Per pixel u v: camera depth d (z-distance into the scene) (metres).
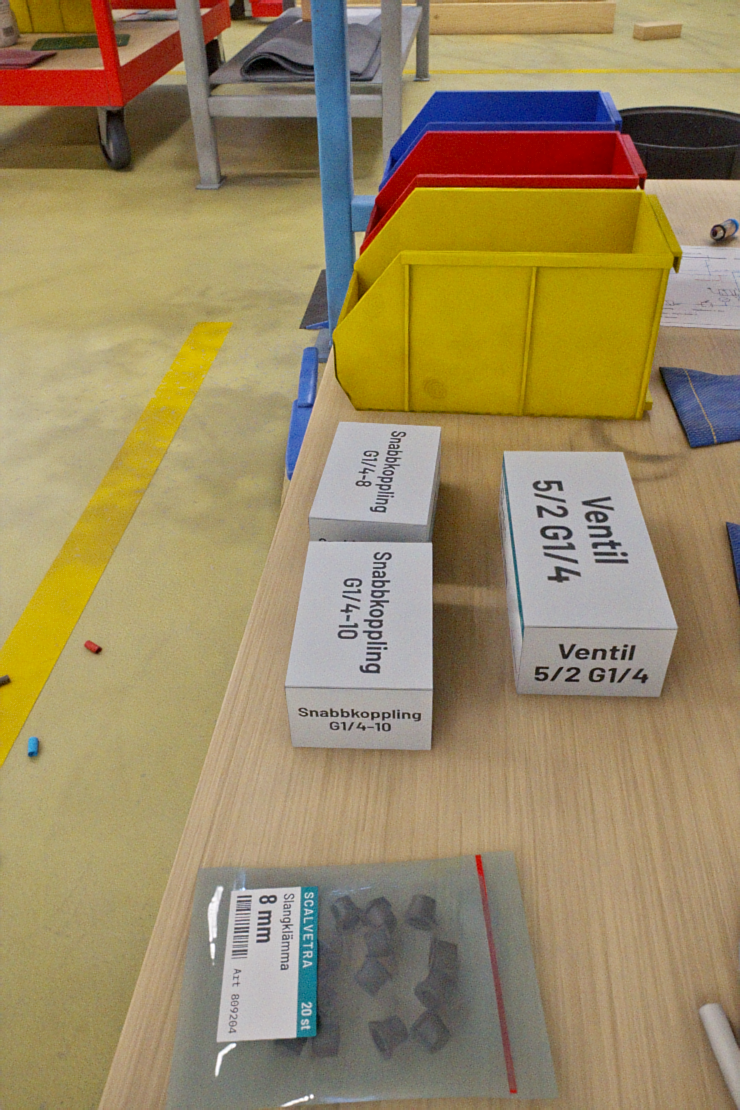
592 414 0.688
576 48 3.129
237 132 2.333
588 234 0.739
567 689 0.468
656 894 0.381
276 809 0.419
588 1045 0.334
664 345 0.786
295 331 1.382
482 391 0.686
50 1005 0.587
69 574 0.933
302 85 2.760
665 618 0.442
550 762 0.436
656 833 0.404
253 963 0.343
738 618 0.513
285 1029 0.322
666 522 0.585
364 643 0.440
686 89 2.601
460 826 0.409
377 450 0.578
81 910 0.639
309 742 0.445
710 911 0.375
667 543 0.568
